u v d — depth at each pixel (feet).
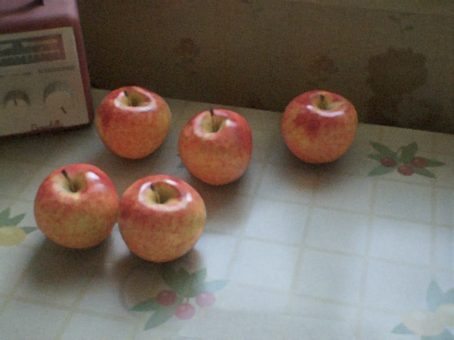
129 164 2.349
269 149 2.413
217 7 2.610
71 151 2.413
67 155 2.394
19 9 2.236
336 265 1.958
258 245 2.026
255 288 1.890
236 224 2.101
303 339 1.748
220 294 1.874
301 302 1.849
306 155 2.259
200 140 2.104
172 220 1.823
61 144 2.447
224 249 2.014
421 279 1.912
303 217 2.124
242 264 1.964
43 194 1.901
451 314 1.811
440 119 2.681
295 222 2.106
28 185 2.262
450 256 1.983
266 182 2.264
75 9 2.276
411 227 2.083
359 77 2.652
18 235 2.069
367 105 2.723
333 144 2.205
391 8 2.444
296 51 2.648
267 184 2.256
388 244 2.025
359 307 1.833
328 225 2.094
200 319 1.802
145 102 2.283
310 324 1.786
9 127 2.387
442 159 2.358
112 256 1.994
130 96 2.301
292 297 1.863
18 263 1.975
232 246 2.024
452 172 2.299
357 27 2.521
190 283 1.907
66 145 2.442
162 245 1.836
